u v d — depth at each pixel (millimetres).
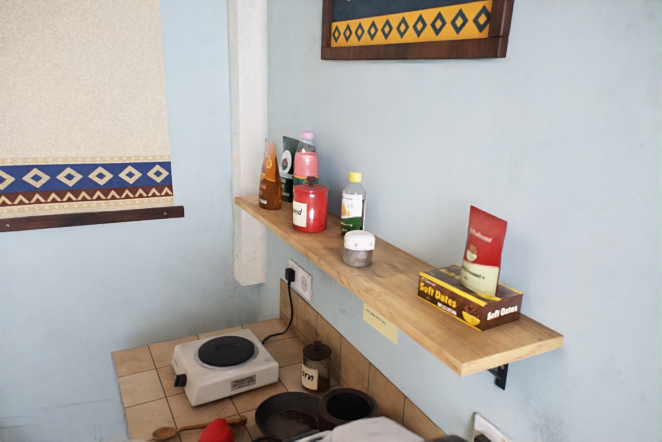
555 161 748
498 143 839
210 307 1951
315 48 1377
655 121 624
